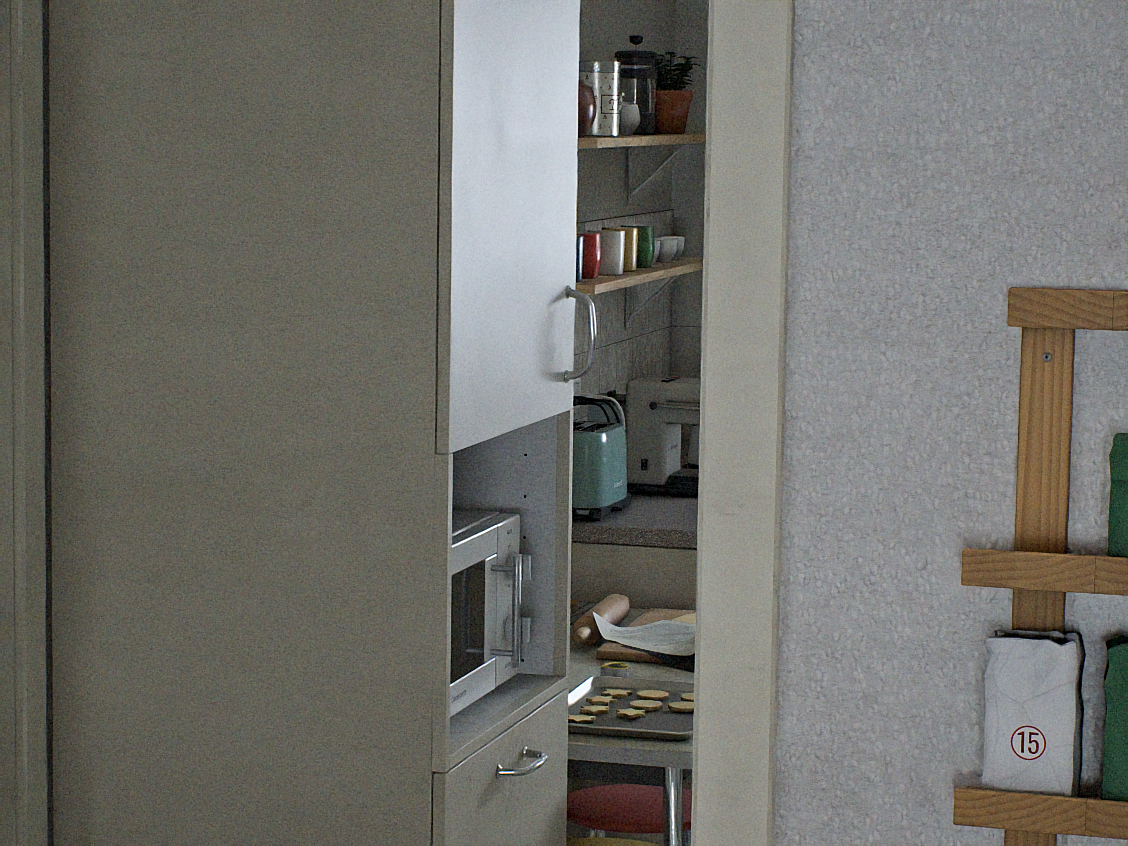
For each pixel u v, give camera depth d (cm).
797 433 225.2
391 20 372.2
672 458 638.6
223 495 386.3
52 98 387.1
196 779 392.1
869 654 225.5
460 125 374.6
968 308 220.3
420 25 371.2
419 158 373.2
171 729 392.3
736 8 221.4
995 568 213.3
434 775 382.2
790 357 224.7
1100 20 215.1
